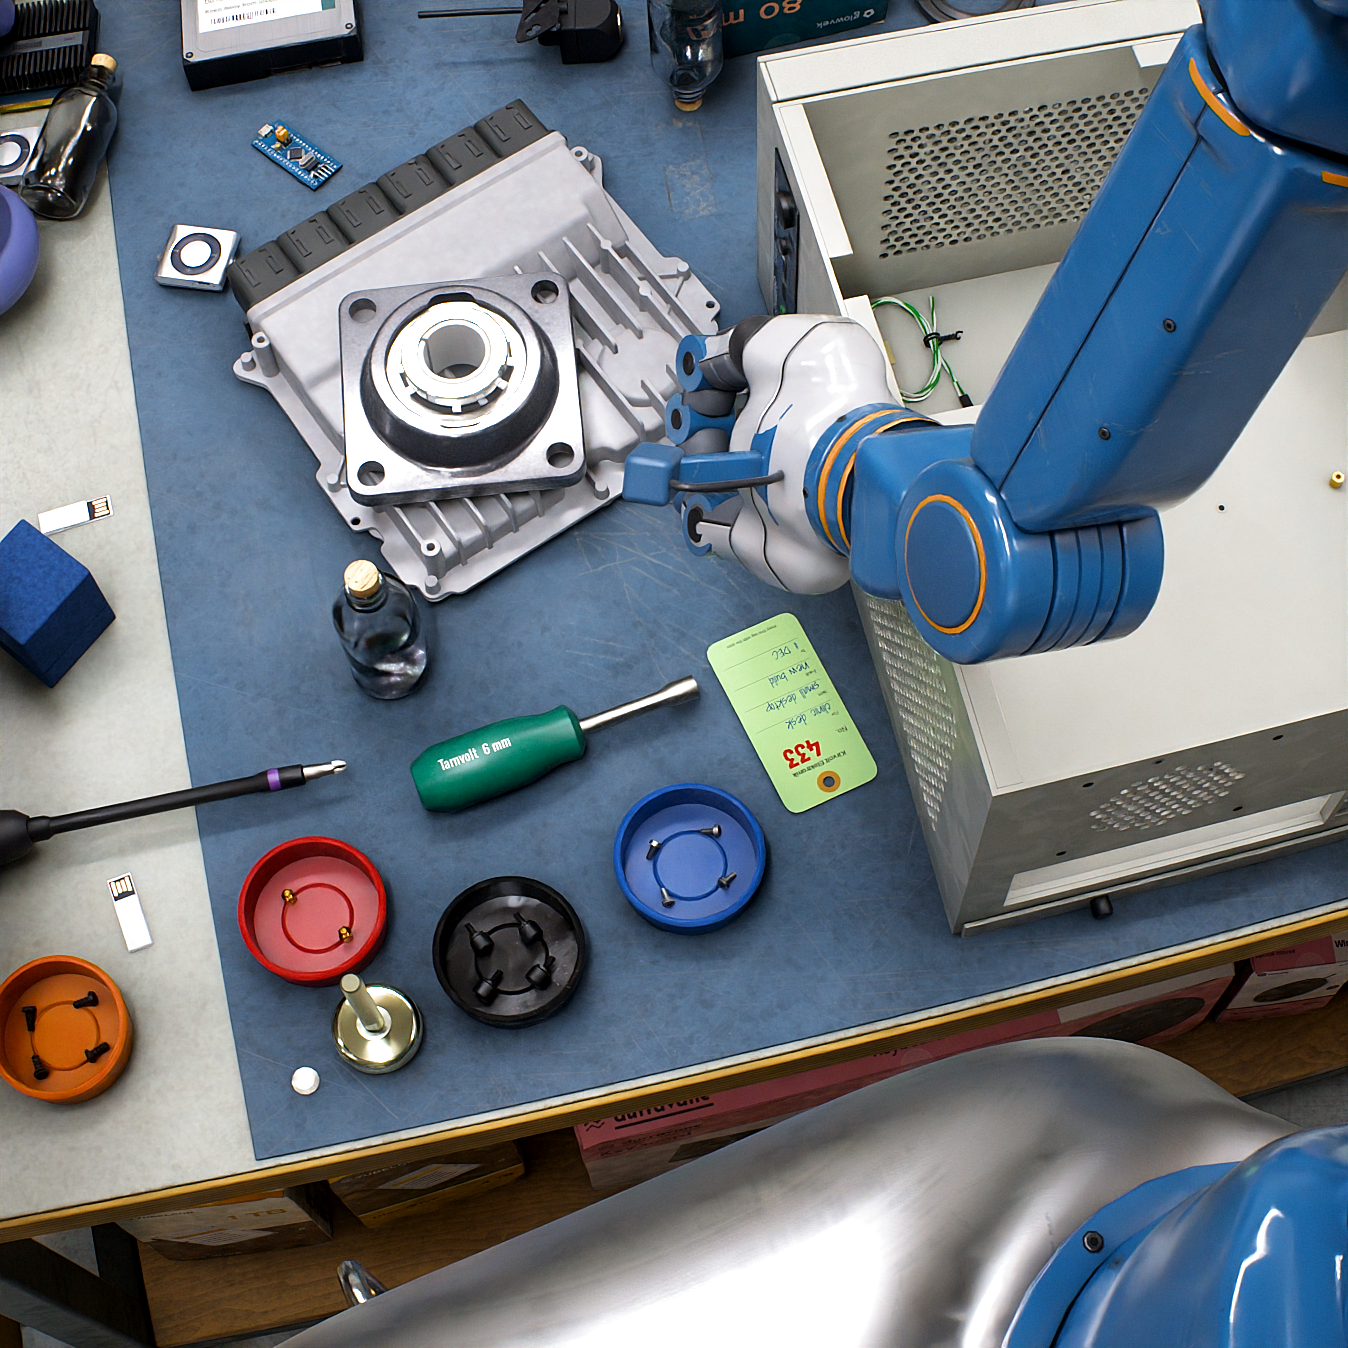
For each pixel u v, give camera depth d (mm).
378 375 1084
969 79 1015
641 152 1221
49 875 1069
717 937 1041
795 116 1003
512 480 1088
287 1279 1585
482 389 1072
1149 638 1069
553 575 1119
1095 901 1025
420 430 1074
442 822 1069
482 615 1112
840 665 1093
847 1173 555
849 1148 562
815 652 1096
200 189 1226
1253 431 1112
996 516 717
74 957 1029
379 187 1172
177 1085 1024
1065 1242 518
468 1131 1011
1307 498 1095
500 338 1081
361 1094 1018
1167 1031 1595
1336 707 876
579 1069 1018
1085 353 668
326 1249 1593
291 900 1050
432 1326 549
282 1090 1020
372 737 1088
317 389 1126
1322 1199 426
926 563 747
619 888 1052
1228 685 1057
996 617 722
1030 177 1099
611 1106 1021
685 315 1153
